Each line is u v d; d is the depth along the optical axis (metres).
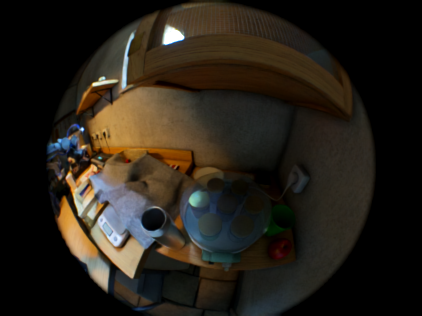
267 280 0.205
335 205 0.100
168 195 0.350
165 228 0.149
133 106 0.427
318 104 0.128
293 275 0.106
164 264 0.271
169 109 0.426
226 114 0.404
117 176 0.338
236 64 0.080
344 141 0.085
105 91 0.322
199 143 0.507
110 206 0.235
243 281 0.403
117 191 0.274
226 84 0.237
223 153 0.515
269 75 0.084
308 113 0.223
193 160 0.572
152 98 0.397
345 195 0.073
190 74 0.141
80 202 0.180
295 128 0.327
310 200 0.210
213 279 0.531
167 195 0.350
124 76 0.315
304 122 0.258
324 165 0.169
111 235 0.156
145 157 0.432
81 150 0.225
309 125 0.231
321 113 0.156
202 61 0.075
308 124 0.236
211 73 0.140
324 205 0.142
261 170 0.528
